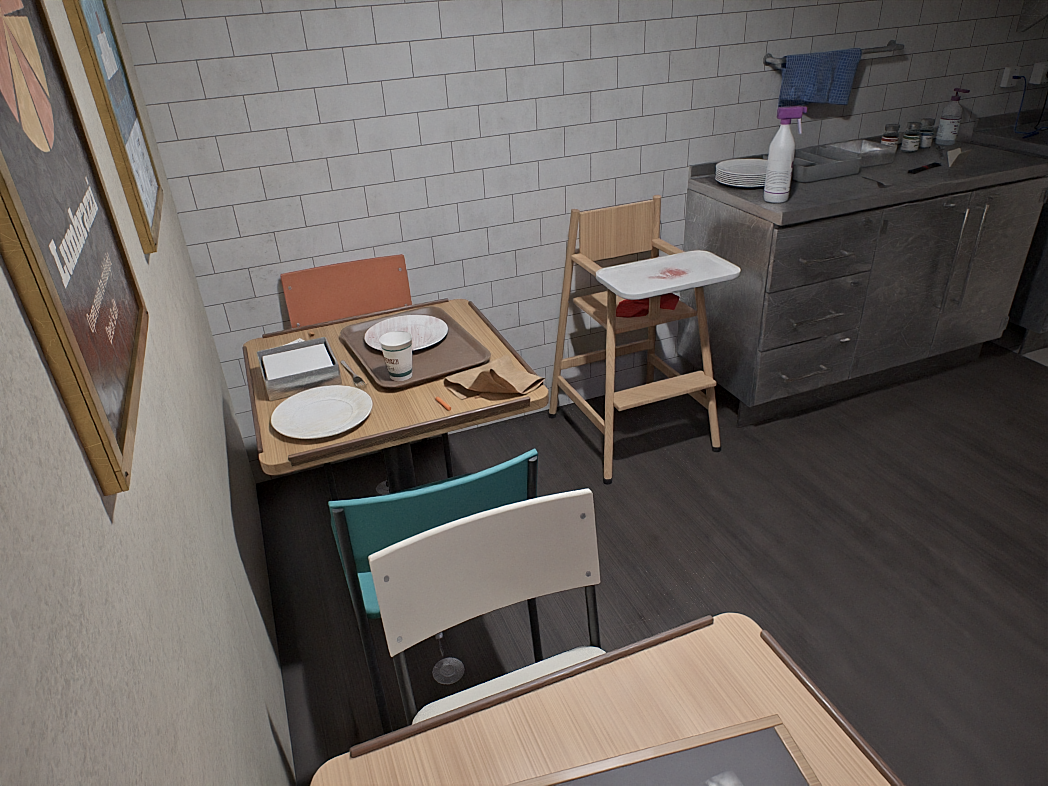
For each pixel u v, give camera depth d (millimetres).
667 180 2845
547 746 991
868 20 2848
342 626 2155
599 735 1001
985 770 1683
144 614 764
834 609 2114
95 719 554
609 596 2202
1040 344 3359
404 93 2343
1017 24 3125
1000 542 2313
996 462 2666
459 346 2048
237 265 2397
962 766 1693
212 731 956
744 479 2657
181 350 1574
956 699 1844
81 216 840
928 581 2188
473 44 2352
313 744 1828
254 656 1548
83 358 677
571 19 2430
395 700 1926
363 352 2046
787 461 2737
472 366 1927
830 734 985
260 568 2158
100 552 666
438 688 1951
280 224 2388
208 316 2438
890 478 2618
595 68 2536
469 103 2433
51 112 817
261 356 1968
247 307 2472
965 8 2989
